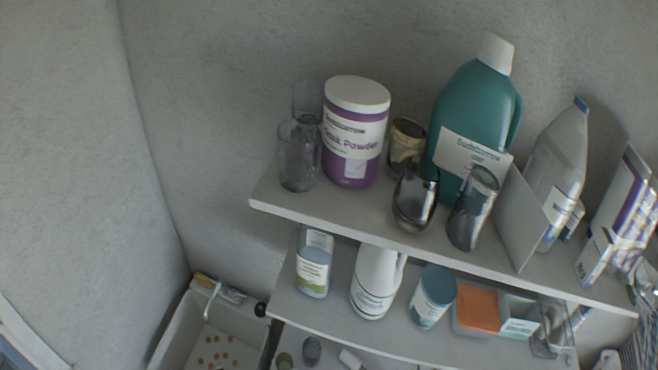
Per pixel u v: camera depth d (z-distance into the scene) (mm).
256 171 854
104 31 619
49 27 400
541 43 325
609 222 270
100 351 809
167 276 1271
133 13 640
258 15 560
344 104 408
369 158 459
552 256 373
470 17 390
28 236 467
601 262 252
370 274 604
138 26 666
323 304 744
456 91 366
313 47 567
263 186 504
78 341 689
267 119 727
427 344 645
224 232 1122
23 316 436
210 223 1125
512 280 359
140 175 976
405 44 487
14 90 340
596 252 268
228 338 1515
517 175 365
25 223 452
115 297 901
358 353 1052
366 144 439
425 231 431
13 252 406
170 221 1239
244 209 984
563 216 310
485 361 581
